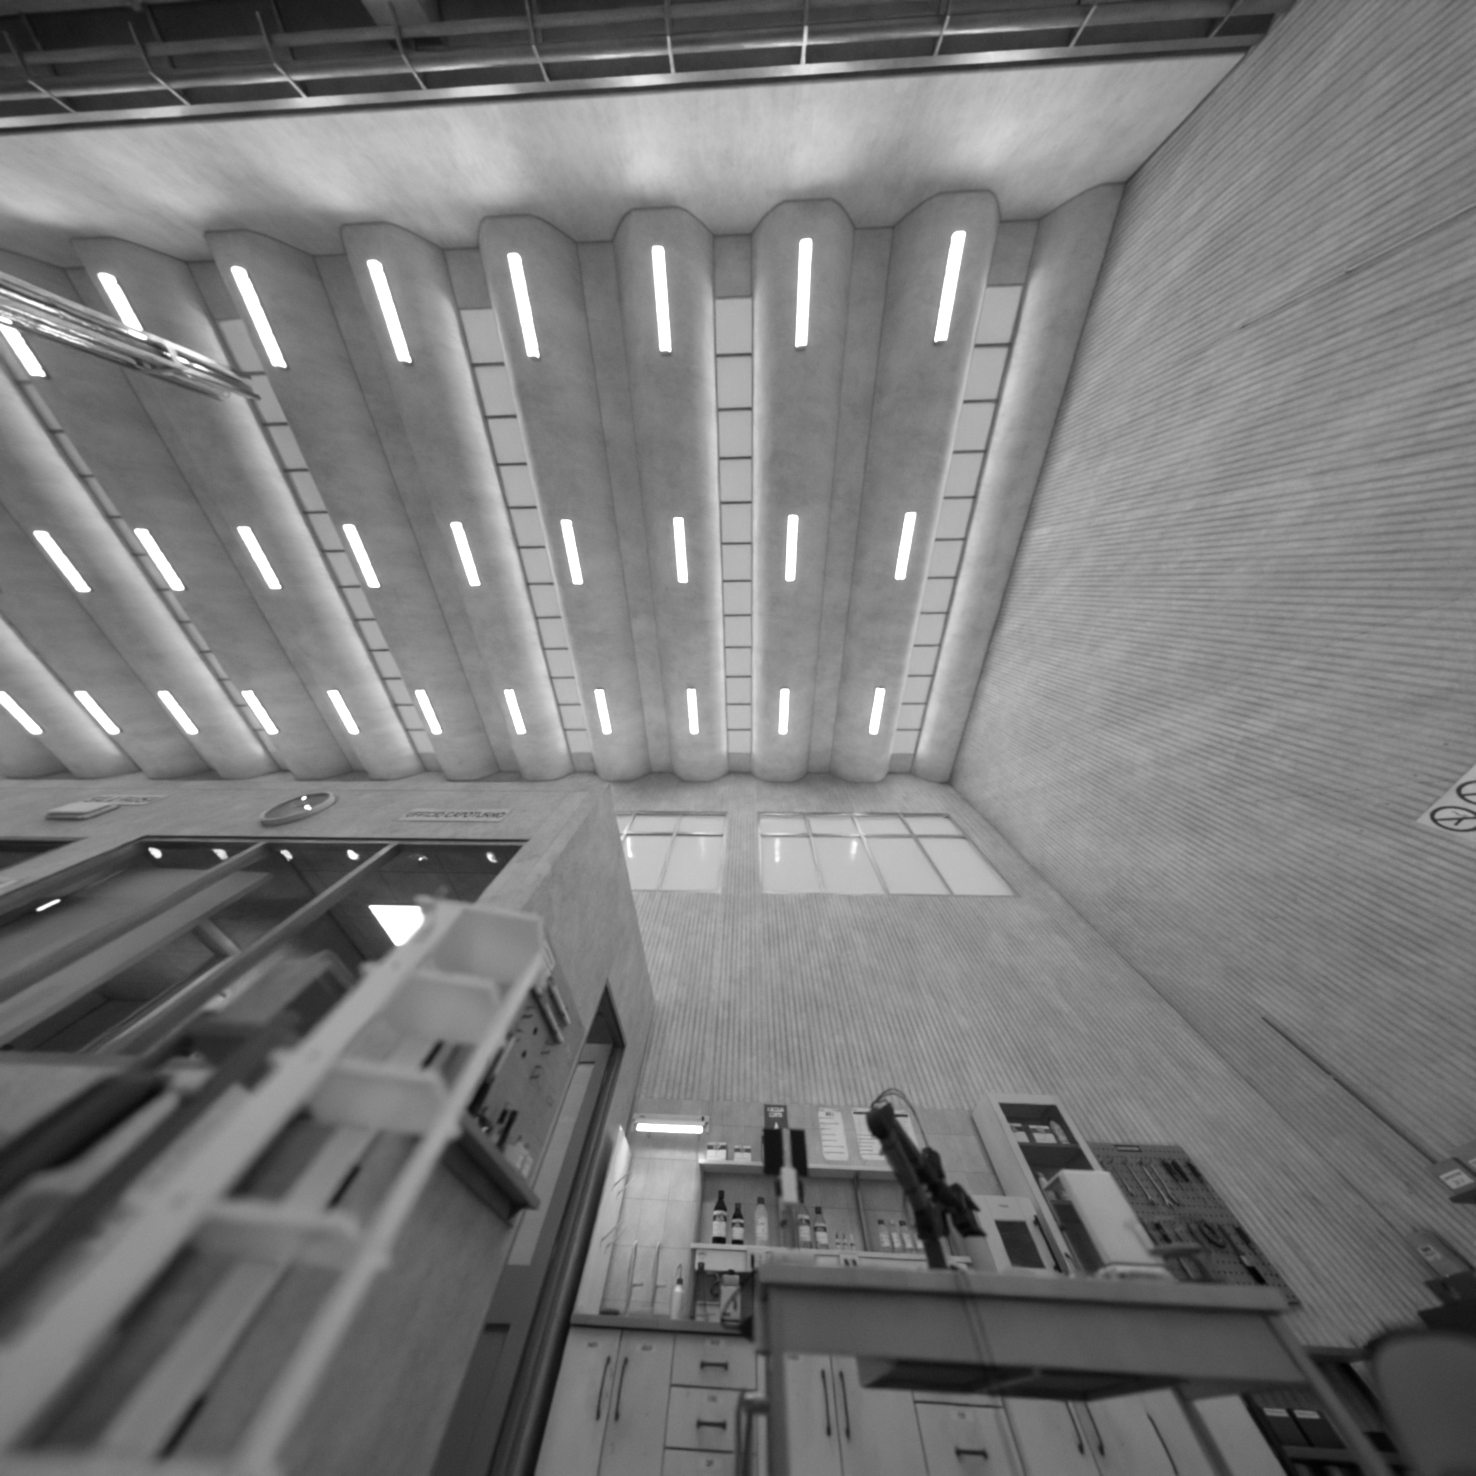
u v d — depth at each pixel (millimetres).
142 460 5777
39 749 8567
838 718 7596
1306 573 2793
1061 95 3375
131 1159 581
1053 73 3228
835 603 6643
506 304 4737
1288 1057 2886
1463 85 2181
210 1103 661
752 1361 1754
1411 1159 2353
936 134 3656
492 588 6328
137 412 5647
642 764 8129
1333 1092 2666
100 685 7481
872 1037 3470
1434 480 2273
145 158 3759
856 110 3461
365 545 6086
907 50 3100
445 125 3527
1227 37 3028
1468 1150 2072
